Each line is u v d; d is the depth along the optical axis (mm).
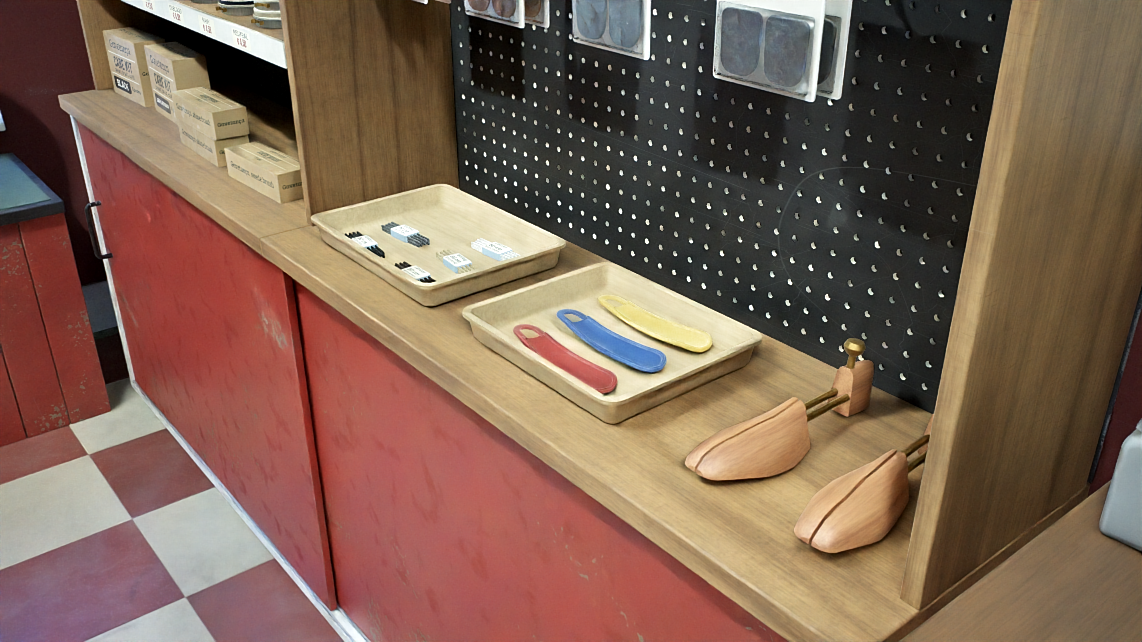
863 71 950
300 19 1327
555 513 1066
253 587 1926
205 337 1840
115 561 1994
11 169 2402
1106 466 903
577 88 1286
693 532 840
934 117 906
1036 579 581
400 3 1408
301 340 1511
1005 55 582
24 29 2470
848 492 827
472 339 1143
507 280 1268
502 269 1254
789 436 916
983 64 856
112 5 2095
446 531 1298
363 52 1400
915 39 898
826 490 843
